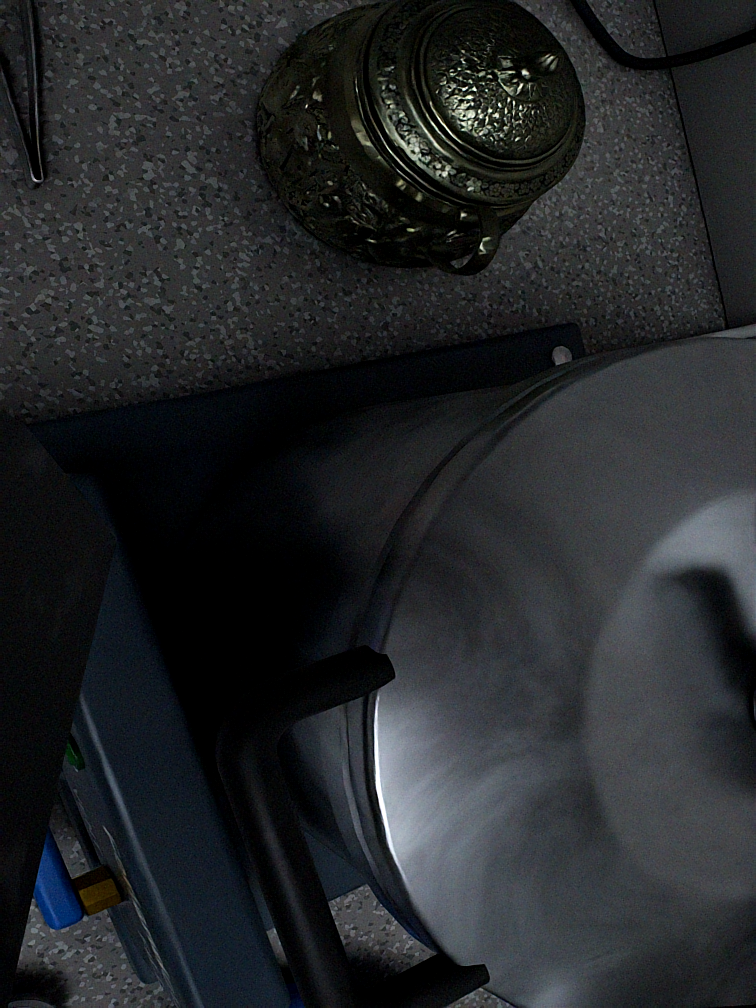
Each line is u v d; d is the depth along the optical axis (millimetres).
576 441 219
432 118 302
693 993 244
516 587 209
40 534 77
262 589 271
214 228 369
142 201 356
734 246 483
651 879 224
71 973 353
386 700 200
